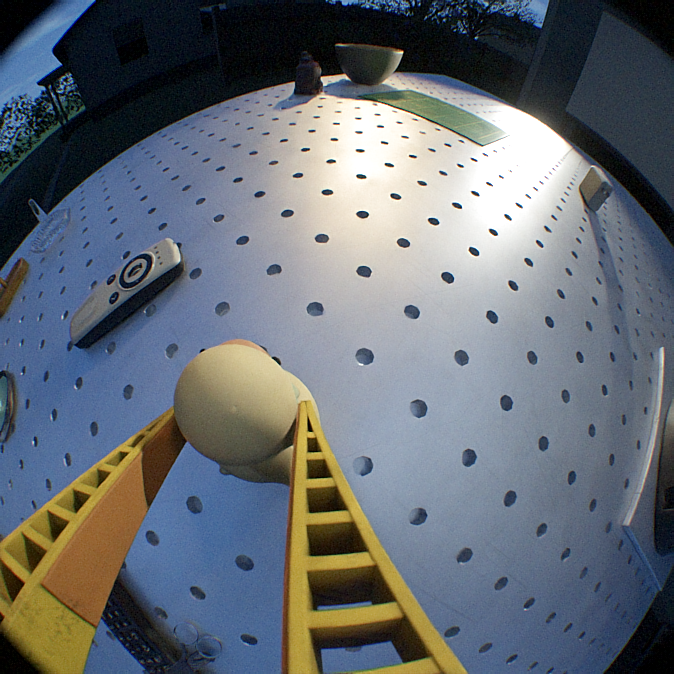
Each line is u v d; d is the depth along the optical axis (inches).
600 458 5.93
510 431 6.48
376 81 18.79
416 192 10.37
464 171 11.69
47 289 8.05
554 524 5.19
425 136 13.35
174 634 3.24
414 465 6.15
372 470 6.10
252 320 7.58
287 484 4.27
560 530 5.06
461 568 4.93
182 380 3.06
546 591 4.13
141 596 3.86
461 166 12.12
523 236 9.82
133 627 2.78
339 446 6.31
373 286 8.18
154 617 3.58
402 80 22.05
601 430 6.35
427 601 4.54
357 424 6.55
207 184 10.45
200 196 10.05
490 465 6.11
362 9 90.22
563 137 22.56
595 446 6.13
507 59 204.97
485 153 13.28
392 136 12.90
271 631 4.03
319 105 15.26
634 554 3.71
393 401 6.80
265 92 17.71
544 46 30.55
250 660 3.40
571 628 2.92
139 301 7.36
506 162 13.15
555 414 6.66
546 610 3.73
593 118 24.89
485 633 3.76
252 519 5.46
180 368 6.91
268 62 107.48
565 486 5.67
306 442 2.97
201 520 5.30
